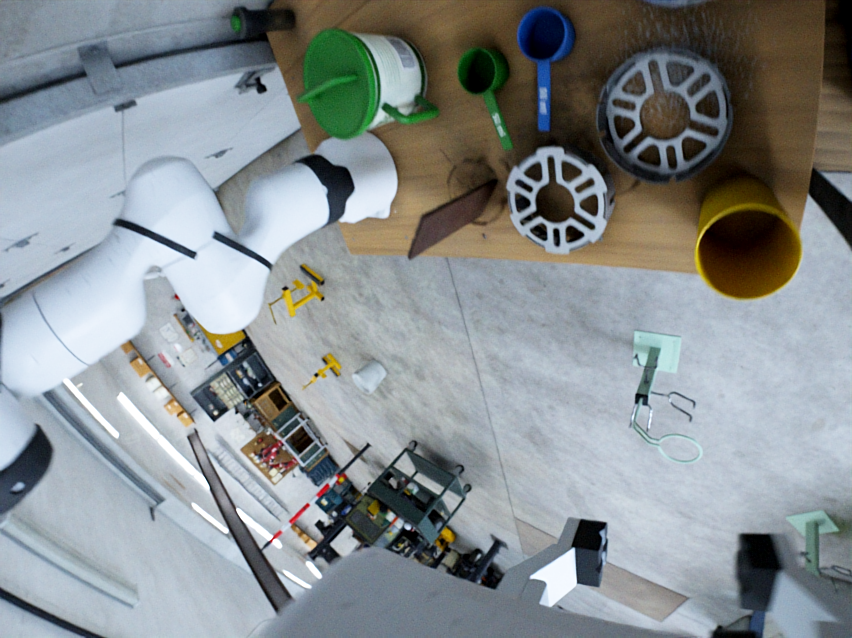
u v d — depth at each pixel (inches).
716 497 56.99
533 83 13.07
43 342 9.50
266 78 31.26
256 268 16.50
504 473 113.44
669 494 66.06
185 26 17.61
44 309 9.59
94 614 55.01
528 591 3.14
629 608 117.56
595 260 16.25
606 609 135.17
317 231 101.15
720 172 10.34
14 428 7.77
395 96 14.89
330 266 108.42
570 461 84.20
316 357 179.14
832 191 9.68
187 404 274.44
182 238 13.42
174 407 256.41
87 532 76.79
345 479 435.12
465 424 110.31
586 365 63.13
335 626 2.79
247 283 16.23
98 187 38.21
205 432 289.74
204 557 144.97
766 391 40.50
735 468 50.62
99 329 11.25
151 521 123.69
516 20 11.72
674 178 11.66
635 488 72.86
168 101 24.66
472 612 2.75
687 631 97.24
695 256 9.16
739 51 7.73
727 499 55.19
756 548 2.64
